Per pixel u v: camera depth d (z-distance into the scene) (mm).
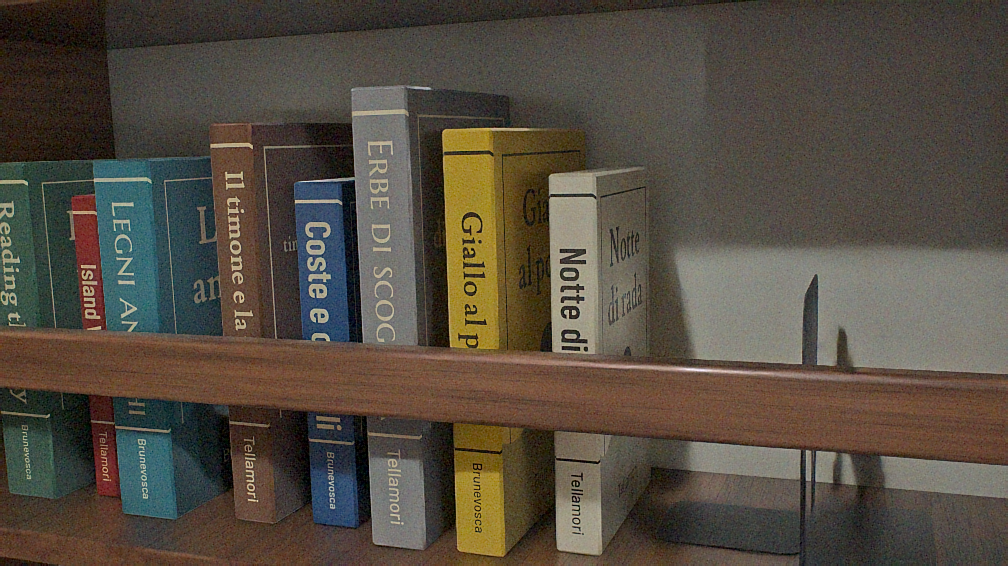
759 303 598
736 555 497
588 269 480
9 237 589
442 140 483
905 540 506
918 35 548
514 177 501
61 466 609
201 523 561
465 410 457
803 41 569
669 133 603
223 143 532
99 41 682
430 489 517
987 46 537
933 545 499
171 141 731
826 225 579
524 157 514
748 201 592
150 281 548
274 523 556
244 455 556
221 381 503
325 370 481
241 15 572
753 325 602
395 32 657
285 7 545
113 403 569
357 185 496
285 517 566
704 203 601
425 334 507
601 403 433
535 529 538
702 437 420
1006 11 531
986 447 381
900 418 391
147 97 733
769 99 580
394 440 509
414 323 497
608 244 499
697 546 509
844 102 566
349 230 529
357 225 500
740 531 524
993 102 539
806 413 403
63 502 601
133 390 524
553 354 446
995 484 566
